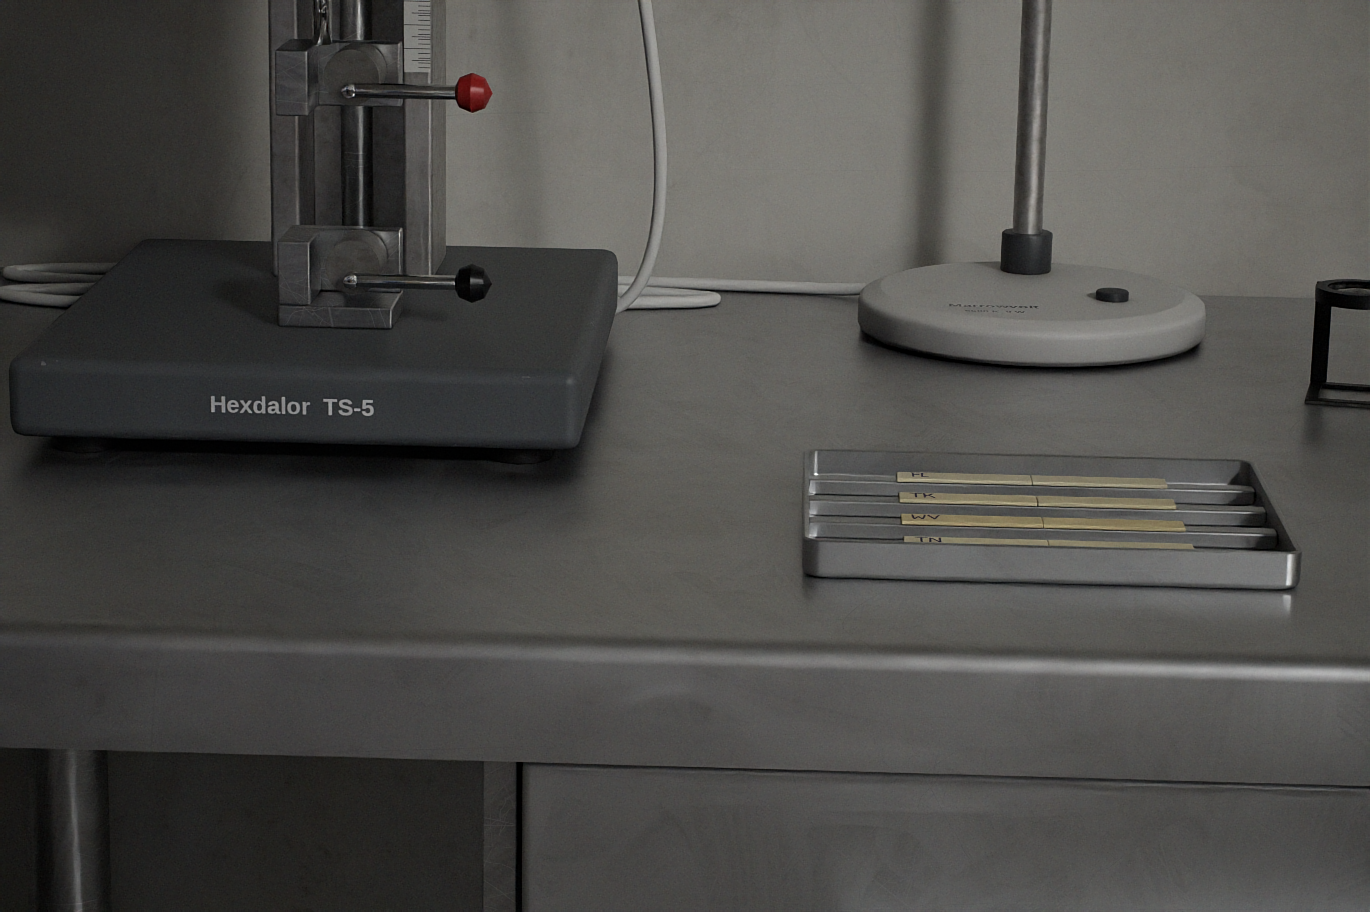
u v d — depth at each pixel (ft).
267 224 5.406
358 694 3.468
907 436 4.339
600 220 5.385
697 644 3.453
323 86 4.329
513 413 4.098
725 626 3.499
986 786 3.511
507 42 5.319
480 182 5.376
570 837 3.542
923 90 5.314
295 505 3.946
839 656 3.444
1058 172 5.340
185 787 5.653
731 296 5.227
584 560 3.736
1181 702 3.439
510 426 4.102
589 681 3.456
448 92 4.213
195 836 5.674
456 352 4.180
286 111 4.239
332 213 4.744
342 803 5.650
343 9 4.590
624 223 5.385
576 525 3.881
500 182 5.375
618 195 5.374
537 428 4.101
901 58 5.303
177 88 5.356
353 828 5.661
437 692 3.465
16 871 5.702
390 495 3.999
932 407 4.503
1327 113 5.301
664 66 5.319
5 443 4.216
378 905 5.694
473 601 3.572
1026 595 3.631
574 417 4.100
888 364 4.763
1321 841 3.513
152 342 4.206
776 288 5.249
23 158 5.393
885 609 3.570
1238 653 3.443
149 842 5.680
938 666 3.440
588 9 5.301
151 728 3.486
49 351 4.143
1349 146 5.313
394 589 3.611
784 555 3.771
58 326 4.290
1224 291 5.378
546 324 4.357
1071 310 4.817
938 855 3.532
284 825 5.664
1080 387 4.639
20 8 5.332
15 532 3.808
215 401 4.107
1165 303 4.883
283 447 4.221
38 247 5.429
